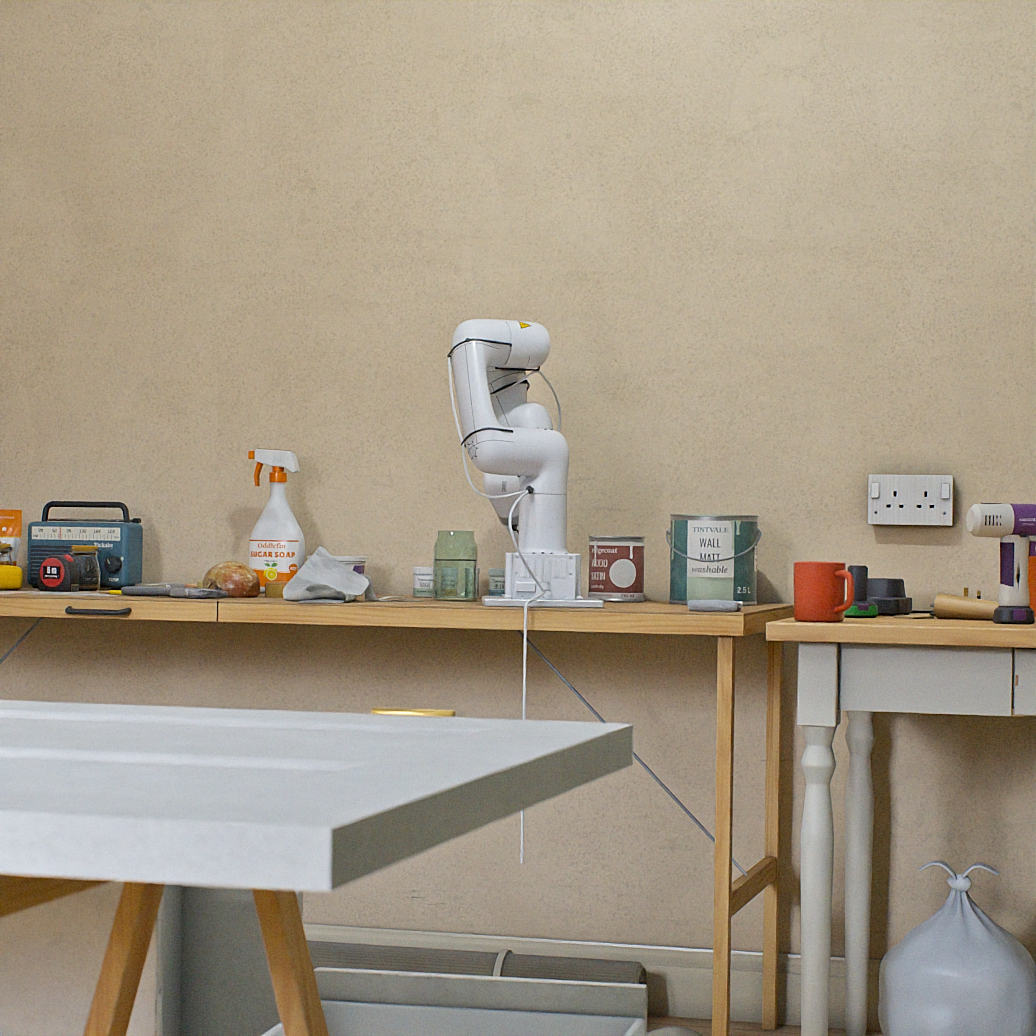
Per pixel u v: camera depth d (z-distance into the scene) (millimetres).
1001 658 3576
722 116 4325
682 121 4345
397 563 4484
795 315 4287
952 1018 3765
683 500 4339
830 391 4269
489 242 4441
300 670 4534
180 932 2670
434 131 4471
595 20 4390
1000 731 4186
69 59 4671
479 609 3833
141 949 2076
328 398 4523
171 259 4611
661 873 4345
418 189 4478
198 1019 2670
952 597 3874
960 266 4210
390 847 1395
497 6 4440
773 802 4216
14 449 4697
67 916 2294
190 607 3965
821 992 3638
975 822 4196
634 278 4367
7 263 4704
